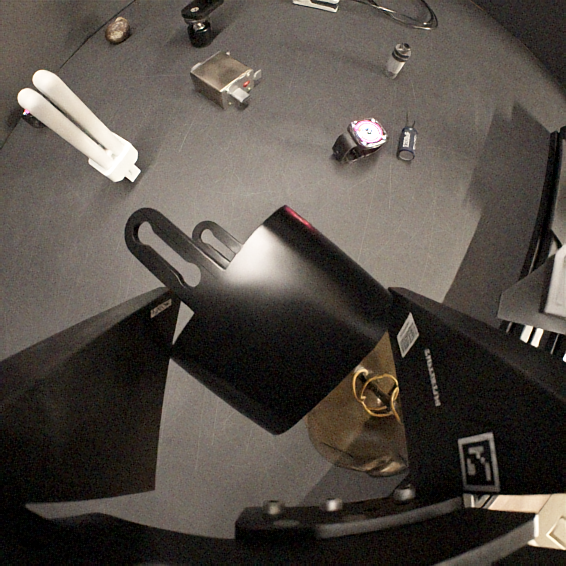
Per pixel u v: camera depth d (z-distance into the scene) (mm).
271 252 78
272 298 80
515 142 271
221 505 235
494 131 268
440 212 257
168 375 235
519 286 80
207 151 241
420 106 259
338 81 252
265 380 84
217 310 82
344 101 252
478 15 280
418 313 76
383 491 249
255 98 245
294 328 81
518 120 273
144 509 228
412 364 78
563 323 67
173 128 239
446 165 259
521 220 267
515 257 265
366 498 247
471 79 268
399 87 257
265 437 241
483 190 263
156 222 84
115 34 214
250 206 243
